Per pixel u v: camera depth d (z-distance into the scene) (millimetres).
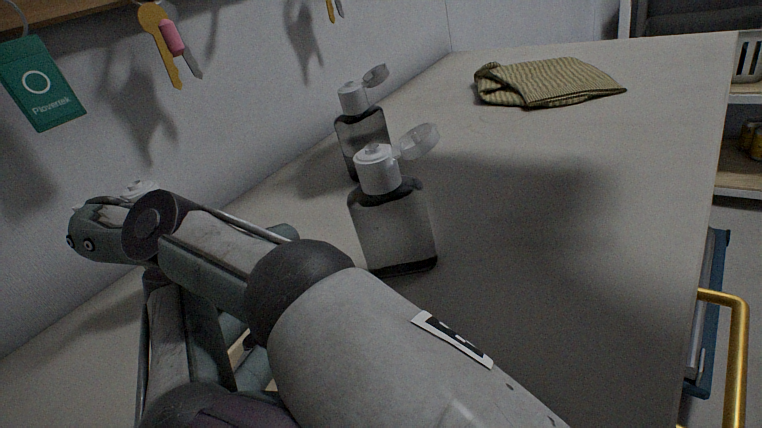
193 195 368
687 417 966
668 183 267
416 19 585
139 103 321
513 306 214
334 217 328
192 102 353
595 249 234
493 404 51
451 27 662
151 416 65
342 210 334
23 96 242
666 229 234
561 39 1109
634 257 222
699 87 366
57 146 285
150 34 319
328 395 54
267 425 57
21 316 284
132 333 267
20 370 263
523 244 251
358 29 497
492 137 380
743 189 1420
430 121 445
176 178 353
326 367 56
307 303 65
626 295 203
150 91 326
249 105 397
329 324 61
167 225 88
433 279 244
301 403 57
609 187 278
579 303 206
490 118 416
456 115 442
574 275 221
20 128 268
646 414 157
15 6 234
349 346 57
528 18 906
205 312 95
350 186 365
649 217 245
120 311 290
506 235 261
